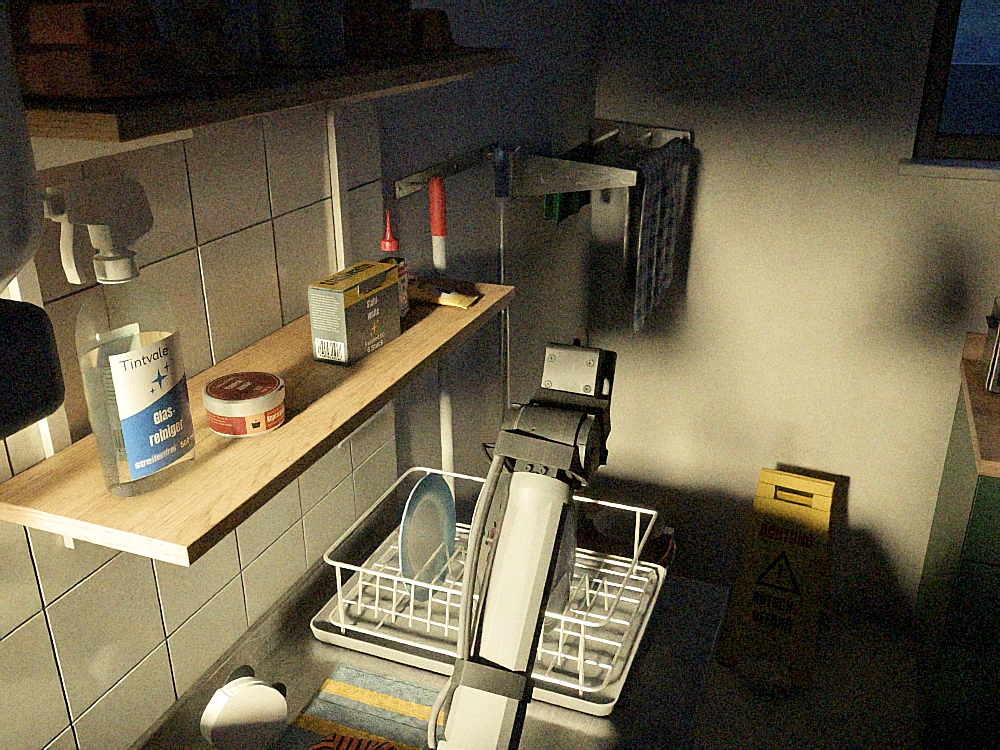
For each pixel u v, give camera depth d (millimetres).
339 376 1076
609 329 2772
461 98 1717
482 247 1916
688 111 2459
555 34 2154
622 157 2568
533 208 2181
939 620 2202
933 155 2326
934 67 2254
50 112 635
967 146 2290
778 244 2500
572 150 2135
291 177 1230
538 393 781
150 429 804
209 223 1088
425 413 1764
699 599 1436
